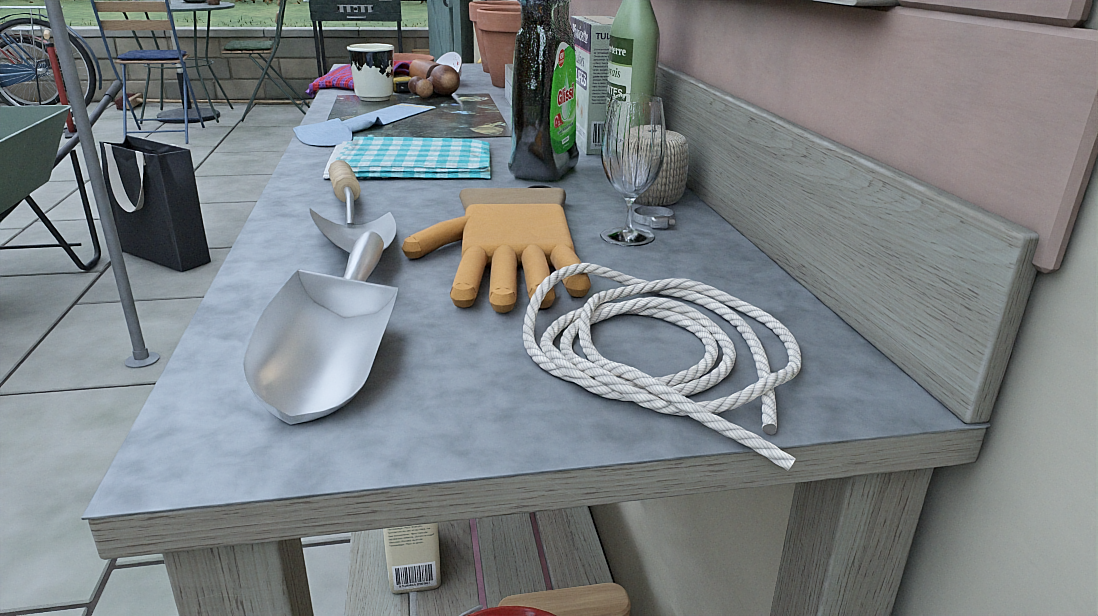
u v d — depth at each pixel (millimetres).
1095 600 389
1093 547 389
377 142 990
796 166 622
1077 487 396
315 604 1399
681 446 421
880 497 486
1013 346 433
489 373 489
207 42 5175
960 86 445
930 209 463
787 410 456
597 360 491
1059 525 409
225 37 5616
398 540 1044
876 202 517
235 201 3554
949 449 450
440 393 466
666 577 1127
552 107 848
